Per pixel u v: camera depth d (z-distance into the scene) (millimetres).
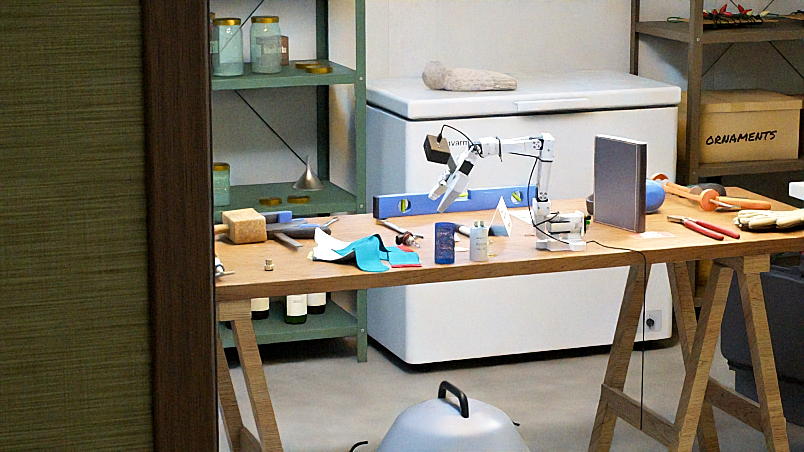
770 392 4617
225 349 6270
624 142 4491
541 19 6541
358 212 6014
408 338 5936
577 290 6090
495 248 4336
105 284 1714
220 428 5456
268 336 5994
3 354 1694
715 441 5042
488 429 4050
